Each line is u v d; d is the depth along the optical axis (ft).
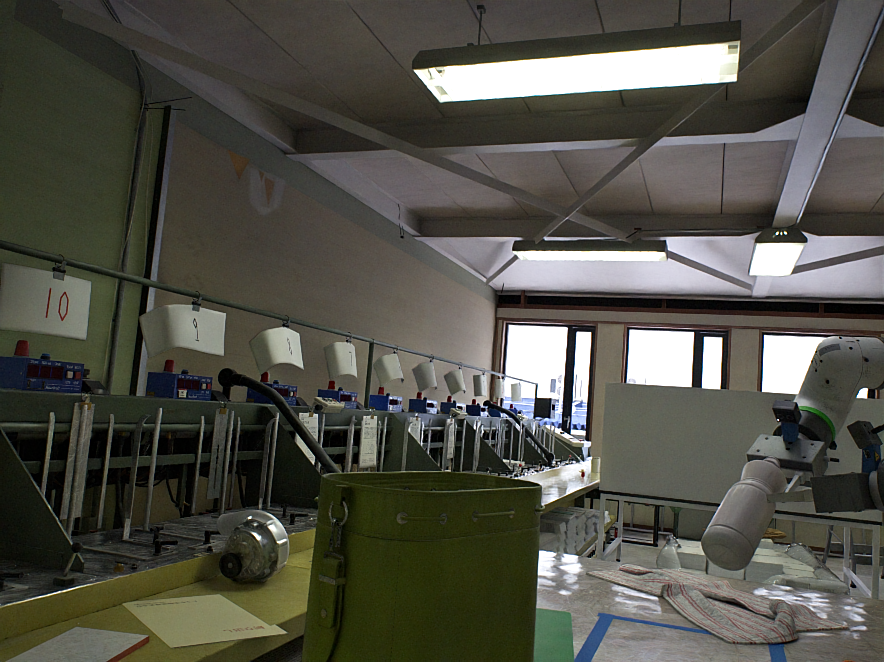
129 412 7.646
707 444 18.250
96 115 11.461
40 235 10.603
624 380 30.798
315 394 18.108
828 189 17.686
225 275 14.618
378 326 21.330
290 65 13.382
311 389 17.918
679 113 12.292
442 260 26.164
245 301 15.271
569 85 10.792
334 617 2.519
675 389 18.666
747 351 29.041
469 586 2.673
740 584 6.822
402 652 2.474
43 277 7.164
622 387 19.118
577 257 22.346
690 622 5.346
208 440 9.160
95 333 11.613
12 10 10.048
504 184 17.030
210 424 8.787
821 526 27.447
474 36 11.810
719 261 24.906
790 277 25.903
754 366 28.889
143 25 12.108
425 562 2.527
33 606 4.681
